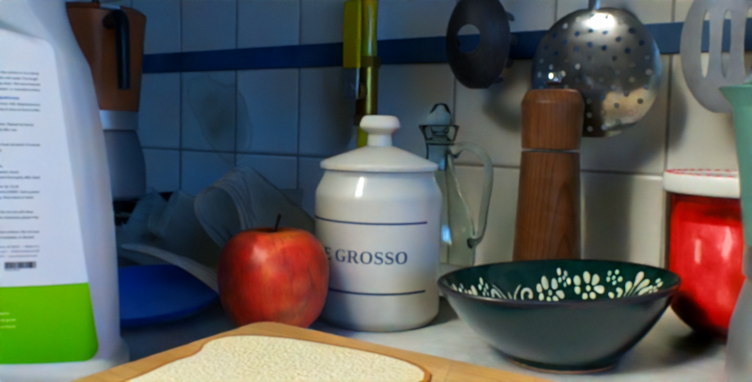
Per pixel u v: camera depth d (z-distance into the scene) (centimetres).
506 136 67.8
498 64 61.2
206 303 49.2
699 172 52.9
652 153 60.5
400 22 73.9
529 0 66.0
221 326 48.4
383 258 47.1
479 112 69.3
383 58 74.8
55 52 33.9
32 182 33.6
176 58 92.7
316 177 81.0
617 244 62.4
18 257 33.5
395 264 47.3
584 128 58.4
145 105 97.1
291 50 81.7
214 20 89.0
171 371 29.0
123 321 45.5
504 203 68.2
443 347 44.8
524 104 55.1
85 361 34.7
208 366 29.7
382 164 47.2
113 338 36.4
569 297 48.1
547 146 53.8
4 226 33.3
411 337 46.8
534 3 65.7
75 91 34.4
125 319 45.5
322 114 80.1
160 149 95.8
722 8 50.5
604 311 37.9
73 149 34.2
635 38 55.4
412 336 47.1
